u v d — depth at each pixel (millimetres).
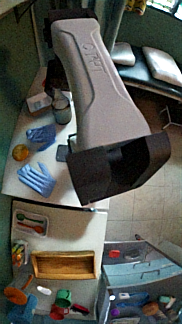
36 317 775
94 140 97
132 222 1295
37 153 520
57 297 398
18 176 489
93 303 454
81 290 476
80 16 115
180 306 962
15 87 461
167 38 855
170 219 1336
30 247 515
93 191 117
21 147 485
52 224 558
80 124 100
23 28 333
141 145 109
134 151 125
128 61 829
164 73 834
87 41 106
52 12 106
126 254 978
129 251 987
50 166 514
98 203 499
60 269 493
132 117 103
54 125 549
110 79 104
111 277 505
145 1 483
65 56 114
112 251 949
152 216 1328
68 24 106
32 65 546
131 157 135
